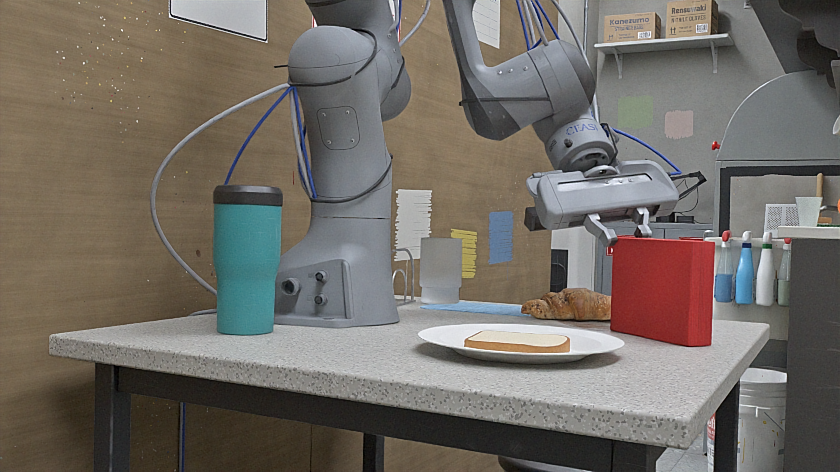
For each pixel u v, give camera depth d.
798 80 3.455
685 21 5.713
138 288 1.090
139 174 1.085
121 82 1.053
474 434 0.735
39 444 0.965
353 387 0.744
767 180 3.508
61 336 0.923
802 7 2.415
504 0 2.140
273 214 0.972
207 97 1.191
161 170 1.012
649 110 6.098
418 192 1.763
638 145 6.138
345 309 1.065
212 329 1.005
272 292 0.986
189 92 1.159
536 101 1.133
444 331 0.936
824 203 3.406
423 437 0.759
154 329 0.992
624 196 1.121
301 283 1.083
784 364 3.485
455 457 1.971
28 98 0.938
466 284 1.993
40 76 0.950
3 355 0.921
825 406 2.155
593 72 6.202
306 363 0.792
